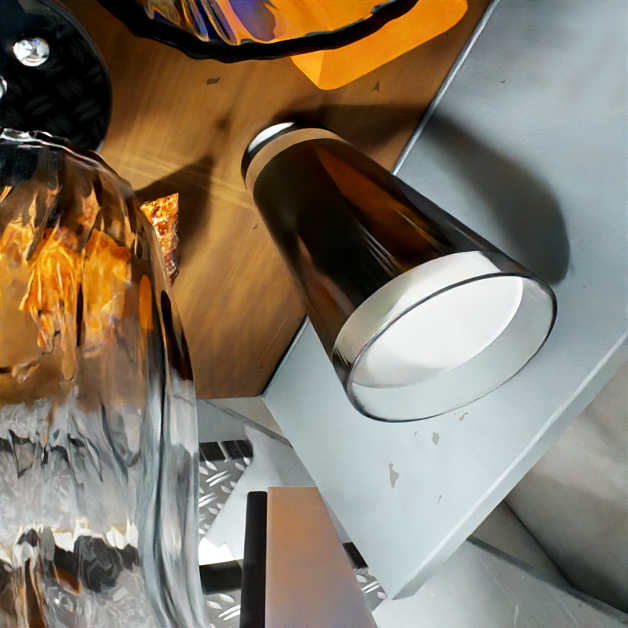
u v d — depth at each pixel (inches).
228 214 17.45
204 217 17.26
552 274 15.19
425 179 17.70
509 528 29.31
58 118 12.35
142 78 14.51
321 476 20.36
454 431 17.02
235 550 38.17
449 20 15.05
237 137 16.17
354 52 14.56
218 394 21.50
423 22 14.73
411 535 17.94
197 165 16.28
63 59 11.73
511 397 15.90
